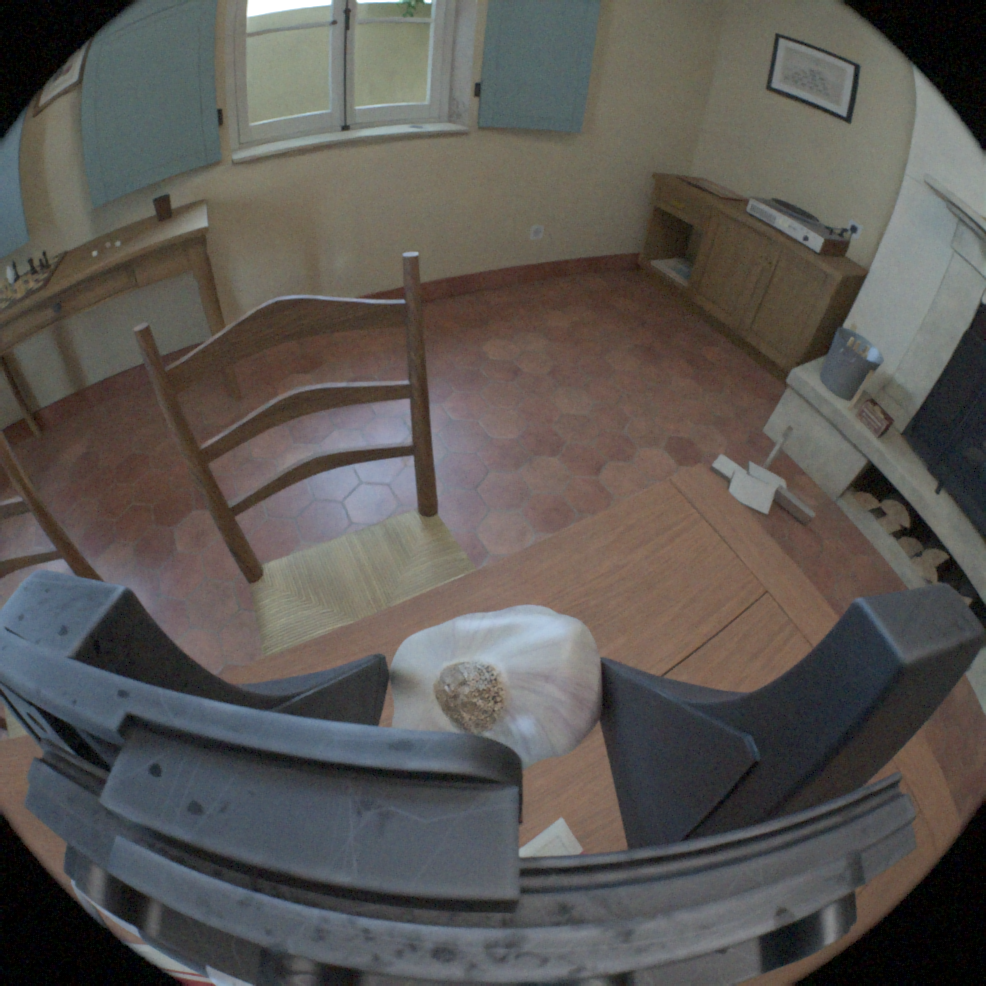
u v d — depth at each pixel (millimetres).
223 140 1272
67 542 579
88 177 964
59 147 847
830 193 1735
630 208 2474
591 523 526
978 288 908
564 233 2404
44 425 1530
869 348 1406
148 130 1021
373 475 1533
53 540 552
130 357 1645
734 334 2295
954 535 1114
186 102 1047
